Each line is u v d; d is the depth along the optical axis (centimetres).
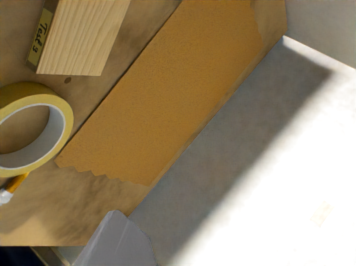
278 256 64.6
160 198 74.3
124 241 8.5
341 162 66.1
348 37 62.1
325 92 70.7
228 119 75.0
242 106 74.9
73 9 31.4
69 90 39.4
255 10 58.2
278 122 71.7
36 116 38.2
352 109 68.2
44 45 31.6
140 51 44.0
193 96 60.1
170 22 44.6
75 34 33.1
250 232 67.2
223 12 51.5
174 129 62.1
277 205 67.2
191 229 70.6
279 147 70.2
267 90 74.3
